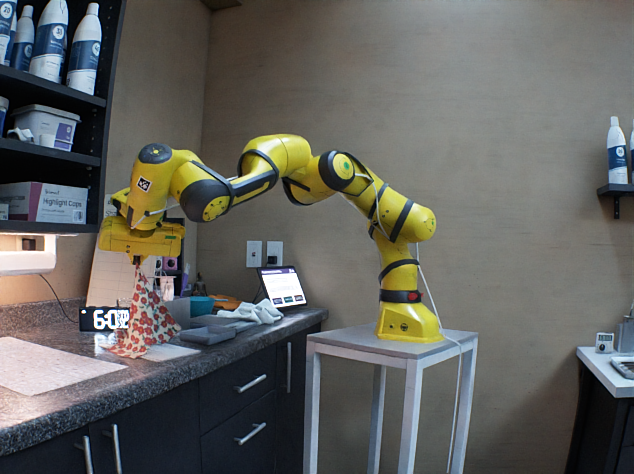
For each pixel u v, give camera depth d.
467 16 1.903
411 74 1.981
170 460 1.012
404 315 1.440
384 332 1.473
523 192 1.838
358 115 2.050
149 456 0.938
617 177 1.592
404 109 1.990
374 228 1.549
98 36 1.160
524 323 1.829
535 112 1.820
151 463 0.942
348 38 2.066
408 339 1.408
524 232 1.836
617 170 1.591
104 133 1.215
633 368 1.313
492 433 1.852
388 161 2.009
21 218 1.039
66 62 1.274
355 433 2.033
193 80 2.180
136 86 1.785
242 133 2.212
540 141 1.815
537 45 1.810
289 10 2.153
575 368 1.753
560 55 1.779
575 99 1.764
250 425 1.424
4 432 0.558
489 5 1.871
